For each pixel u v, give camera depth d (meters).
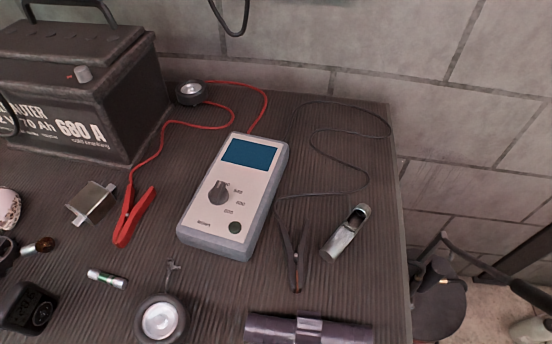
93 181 0.480
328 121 0.579
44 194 0.462
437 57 0.547
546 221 0.871
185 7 0.548
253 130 0.560
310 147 0.535
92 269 0.374
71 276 0.379
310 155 0.523
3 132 0.490
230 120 0.576
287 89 0.662
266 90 0.637
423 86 0.600
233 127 0.564
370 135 0.550
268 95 0.626
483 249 1.050
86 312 0.351
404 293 0.380
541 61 0.514
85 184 0.476
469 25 0.491
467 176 0.777
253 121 0.575
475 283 1.223
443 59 0.548
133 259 0.399
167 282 0.375
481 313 1.144
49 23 0.475
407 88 0.611
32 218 0.433
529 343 1.026
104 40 0.431
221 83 0.675
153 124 0.537
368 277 0.390
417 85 0.601
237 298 0.371
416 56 0.554
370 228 0.436
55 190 0.467
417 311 0.824
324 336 0.305
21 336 0.331
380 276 0.391
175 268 0.388
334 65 0.600
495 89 0.574
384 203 0.463
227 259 0.403
